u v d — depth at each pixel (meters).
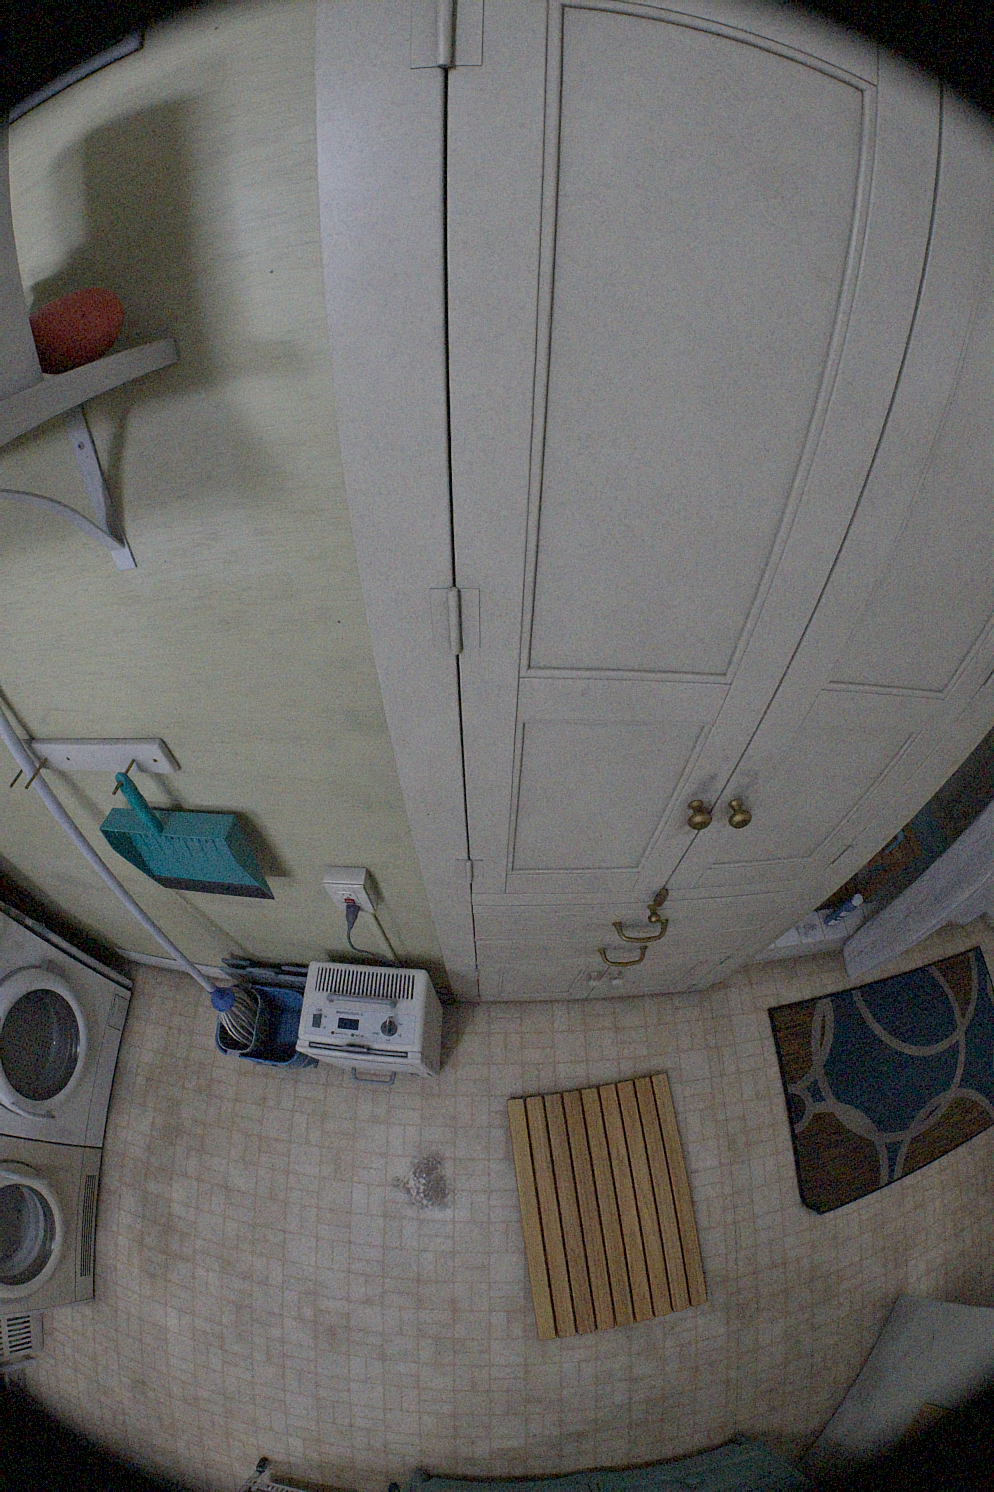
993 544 0.343
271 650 0.490
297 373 0.290
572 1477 0.388
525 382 0.290
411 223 0.201
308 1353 0.717
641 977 1.377
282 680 0.521
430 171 0.173
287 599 0.444
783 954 1.571
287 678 0.520
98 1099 1.105
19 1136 0.726
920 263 0.168
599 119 0.144
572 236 0.214
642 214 0.197
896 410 0.267
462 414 0.307
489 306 0.248
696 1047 1.415
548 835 0.739
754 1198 1.060
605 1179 1.127
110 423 0.290
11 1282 0.398
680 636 0.466
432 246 0.215
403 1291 0.905
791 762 0.615
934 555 0.368
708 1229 1.013
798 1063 1.333
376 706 0.554
